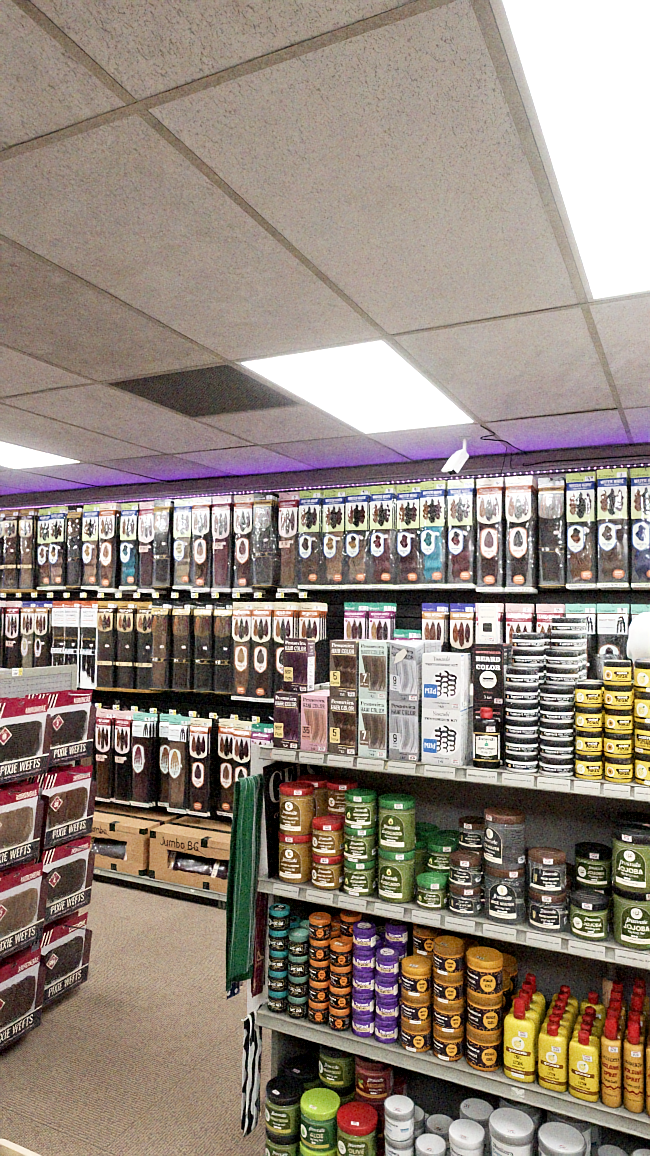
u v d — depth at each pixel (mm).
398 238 1797
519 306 2188
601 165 1495
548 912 1908
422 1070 2026
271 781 2331
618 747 1851
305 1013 2229
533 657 2043
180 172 1536
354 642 2177
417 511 4287
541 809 2320
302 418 3486
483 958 2004
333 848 2189
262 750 2292
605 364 2678
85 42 1185
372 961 2144
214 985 3611
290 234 1783
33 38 1179
